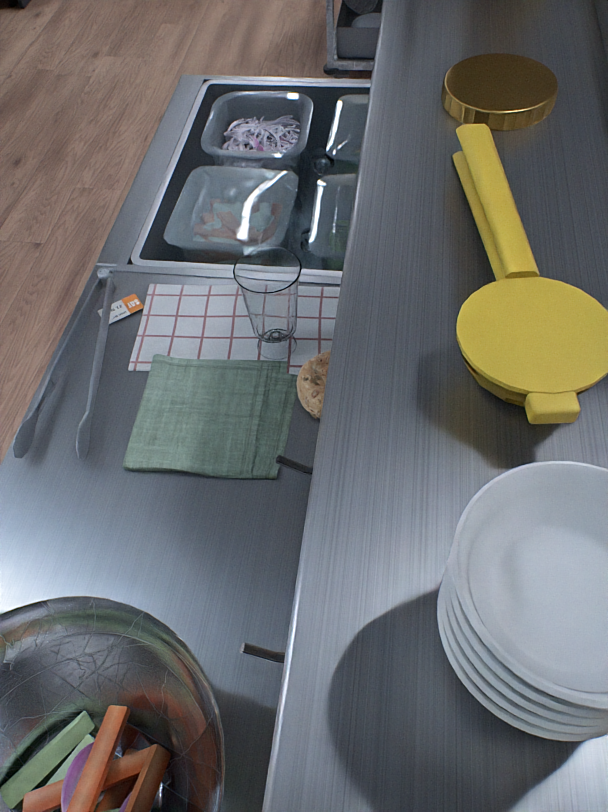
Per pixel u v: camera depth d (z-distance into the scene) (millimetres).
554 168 424
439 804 224
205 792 464
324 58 2896
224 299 816
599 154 430
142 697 526
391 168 432
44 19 3208
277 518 643
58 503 663
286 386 735
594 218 394
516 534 220
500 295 314
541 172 422
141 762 504
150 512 653
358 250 388
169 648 501
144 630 506
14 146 2601
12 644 512
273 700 547
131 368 760
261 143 1065
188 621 588
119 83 2846
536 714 201
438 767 231
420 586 268
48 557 630
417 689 245
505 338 298
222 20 3137
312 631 259
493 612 206
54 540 640
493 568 215
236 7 3207
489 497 208
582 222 393
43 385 753
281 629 580
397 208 408
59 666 528
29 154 2566
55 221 2324
